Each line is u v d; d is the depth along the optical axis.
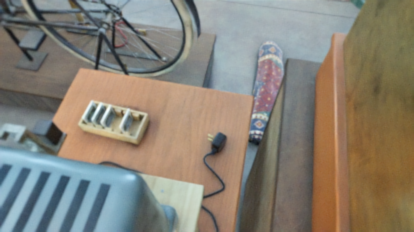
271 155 0.636
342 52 0.490
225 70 1.739
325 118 0.491
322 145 0.482
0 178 0.180
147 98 0.782
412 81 0.273
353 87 0.417
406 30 0.299
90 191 0.176
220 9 2.004
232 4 2.029
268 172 0.637
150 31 1.625
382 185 0.294
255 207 0.775
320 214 0.433
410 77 0.277
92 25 1.651
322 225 0.417
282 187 0.499
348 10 1.994
